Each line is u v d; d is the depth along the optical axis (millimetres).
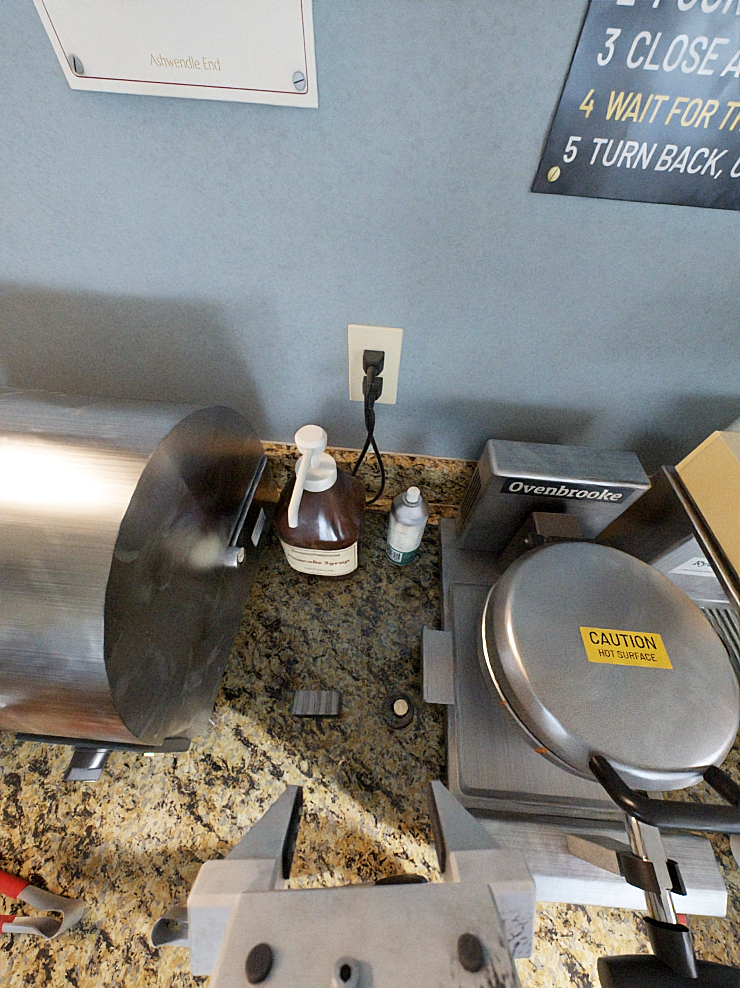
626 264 355
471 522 507
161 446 271
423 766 428
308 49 257
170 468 285
